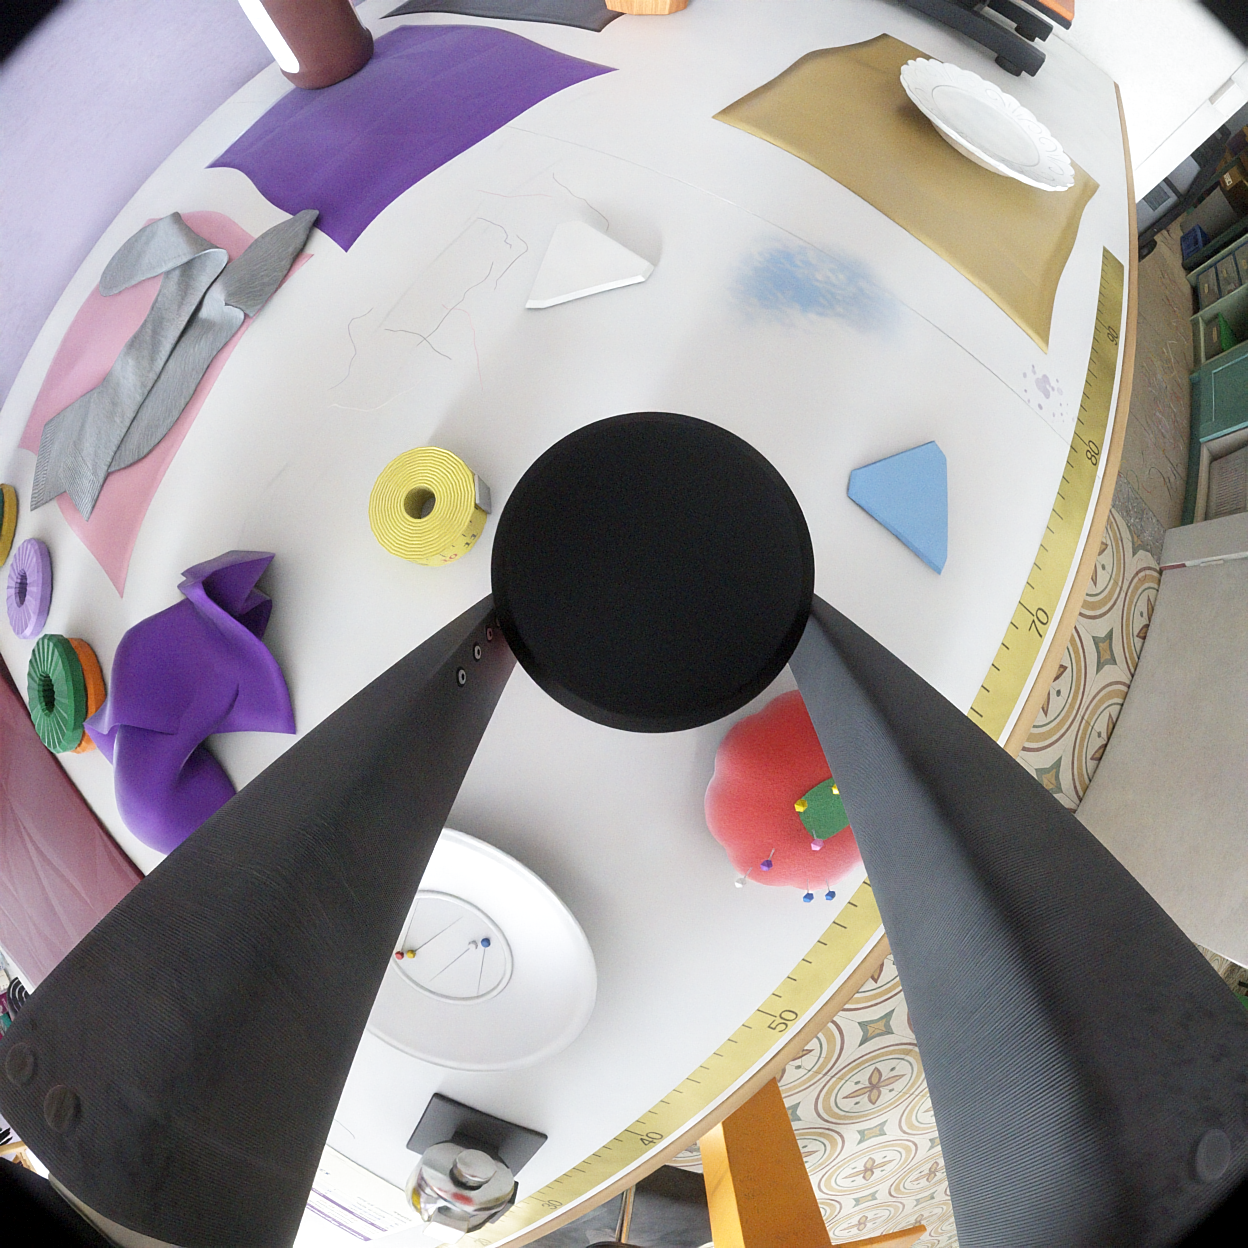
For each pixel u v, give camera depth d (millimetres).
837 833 143
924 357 185
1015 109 171
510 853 176
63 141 102
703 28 199
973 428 184
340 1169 163
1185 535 974
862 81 193
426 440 184
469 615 106
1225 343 910
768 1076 171
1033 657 179
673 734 178
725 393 184
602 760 178
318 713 179
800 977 173
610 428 102
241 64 188
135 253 190
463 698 91
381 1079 170
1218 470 933
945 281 188
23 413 189
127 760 138
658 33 199
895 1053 1003
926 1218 932
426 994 166
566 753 178
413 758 69
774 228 188
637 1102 170
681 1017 173
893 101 193
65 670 153
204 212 193
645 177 190
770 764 146
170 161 199
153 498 184
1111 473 183
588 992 156
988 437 184
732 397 184
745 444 104
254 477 183
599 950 174
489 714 106
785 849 143
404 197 190
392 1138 167
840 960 173
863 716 74
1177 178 424
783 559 101
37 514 184
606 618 101
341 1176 163
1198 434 1044
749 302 186
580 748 178
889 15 205
